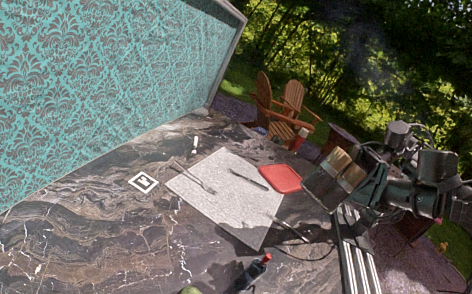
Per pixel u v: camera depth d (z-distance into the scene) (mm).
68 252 363
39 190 430
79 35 354
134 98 672
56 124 411
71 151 500
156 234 518
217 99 4049
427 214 288
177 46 741
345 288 608
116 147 711
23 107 307
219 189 783
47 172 439
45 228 370
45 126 382
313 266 652
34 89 315
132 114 709
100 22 384
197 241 559
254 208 778
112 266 394
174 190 676
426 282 1947
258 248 625
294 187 1006
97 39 405
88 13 342
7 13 193
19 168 348
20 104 297
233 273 520
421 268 2159
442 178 271
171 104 963
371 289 634
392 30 7561
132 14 457
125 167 659
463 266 2712
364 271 677
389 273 1845
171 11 588
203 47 941
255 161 1096
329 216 960
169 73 799
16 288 244
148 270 429
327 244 779
